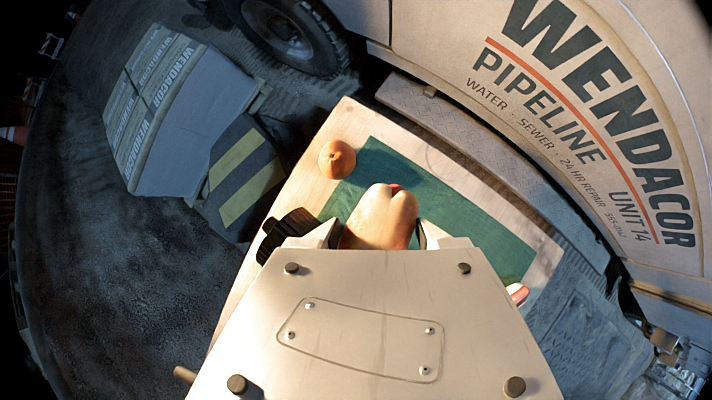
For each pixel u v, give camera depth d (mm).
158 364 494
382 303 69
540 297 1067
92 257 529
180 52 625
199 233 1140
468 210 337
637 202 292
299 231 263
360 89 1163
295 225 266
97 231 642
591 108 263
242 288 366
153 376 425
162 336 615
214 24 1274
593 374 960
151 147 673
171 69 626
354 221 152
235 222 894
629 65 123
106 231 693
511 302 62
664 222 213
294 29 781
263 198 883
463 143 728
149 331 583
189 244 1060
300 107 1188
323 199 355
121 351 376
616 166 301
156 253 876
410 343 53
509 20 246
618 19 83
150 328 598
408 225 149
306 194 357
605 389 905
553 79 290
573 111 311
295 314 63
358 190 350
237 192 893
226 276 1052
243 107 1088
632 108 171
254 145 889
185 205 1223
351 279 80
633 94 151
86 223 594
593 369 966
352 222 153
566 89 283
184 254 988
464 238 113
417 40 453
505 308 60
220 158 905
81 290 364
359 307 67
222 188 901
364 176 350
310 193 357
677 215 156
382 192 157
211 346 375
